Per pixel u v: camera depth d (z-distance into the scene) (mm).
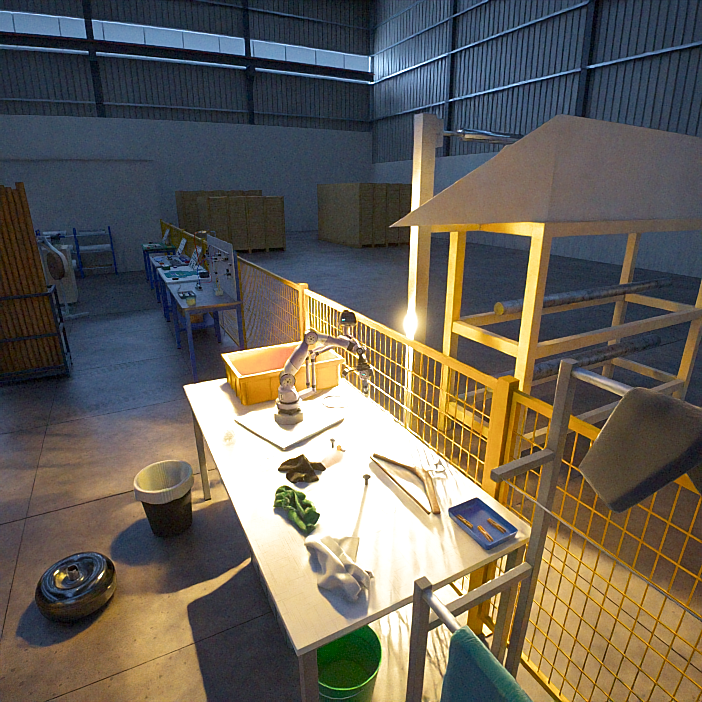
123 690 1680
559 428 1033
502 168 2307
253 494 1641
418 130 2496
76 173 9791
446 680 906
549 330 6251
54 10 15128
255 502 1598
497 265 11782
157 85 17395
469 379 4613
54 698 1637
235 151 19395
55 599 1895
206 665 1789
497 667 793
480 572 1799
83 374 4712
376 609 1181
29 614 1983
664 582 2166
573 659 1807
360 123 21887
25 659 1778
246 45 18307
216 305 4326
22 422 3707
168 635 1913
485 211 2338
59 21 15261
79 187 9899
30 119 15656
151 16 16570
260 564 1327
